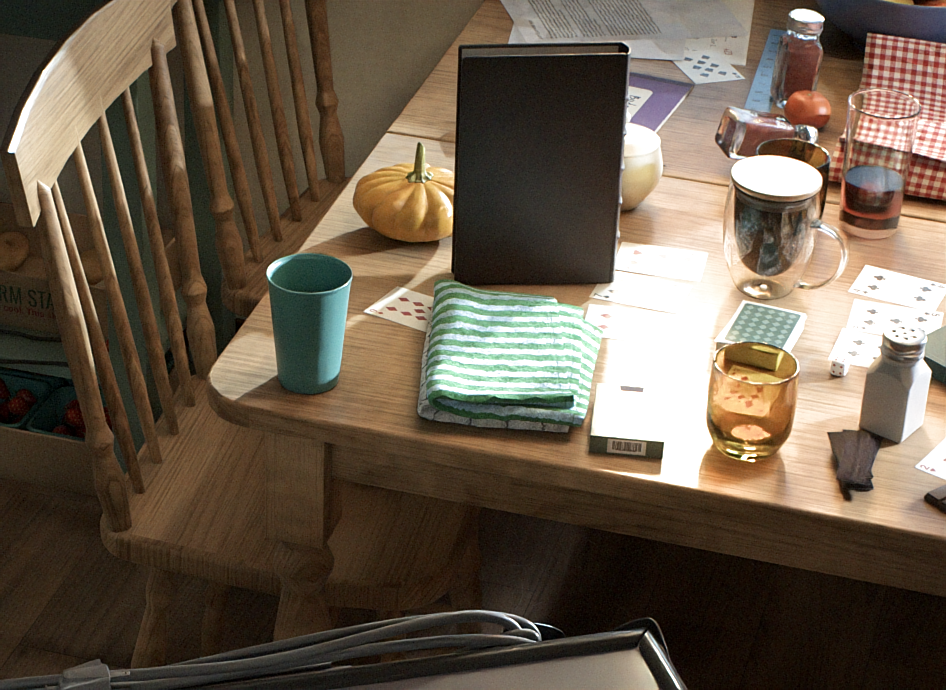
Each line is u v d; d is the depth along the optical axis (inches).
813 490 84.78
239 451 109.08
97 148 142.88
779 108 110.31
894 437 87.26
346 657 56.40
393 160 105.25
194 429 110.53
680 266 97.79
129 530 104.01
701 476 85.40
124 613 129.76
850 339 93.25
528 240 95.19
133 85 121.94
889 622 129.84
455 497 91.67
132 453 105.04
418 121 108.48
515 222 94.70
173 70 138.37
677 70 113.51
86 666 54.97
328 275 89.15
